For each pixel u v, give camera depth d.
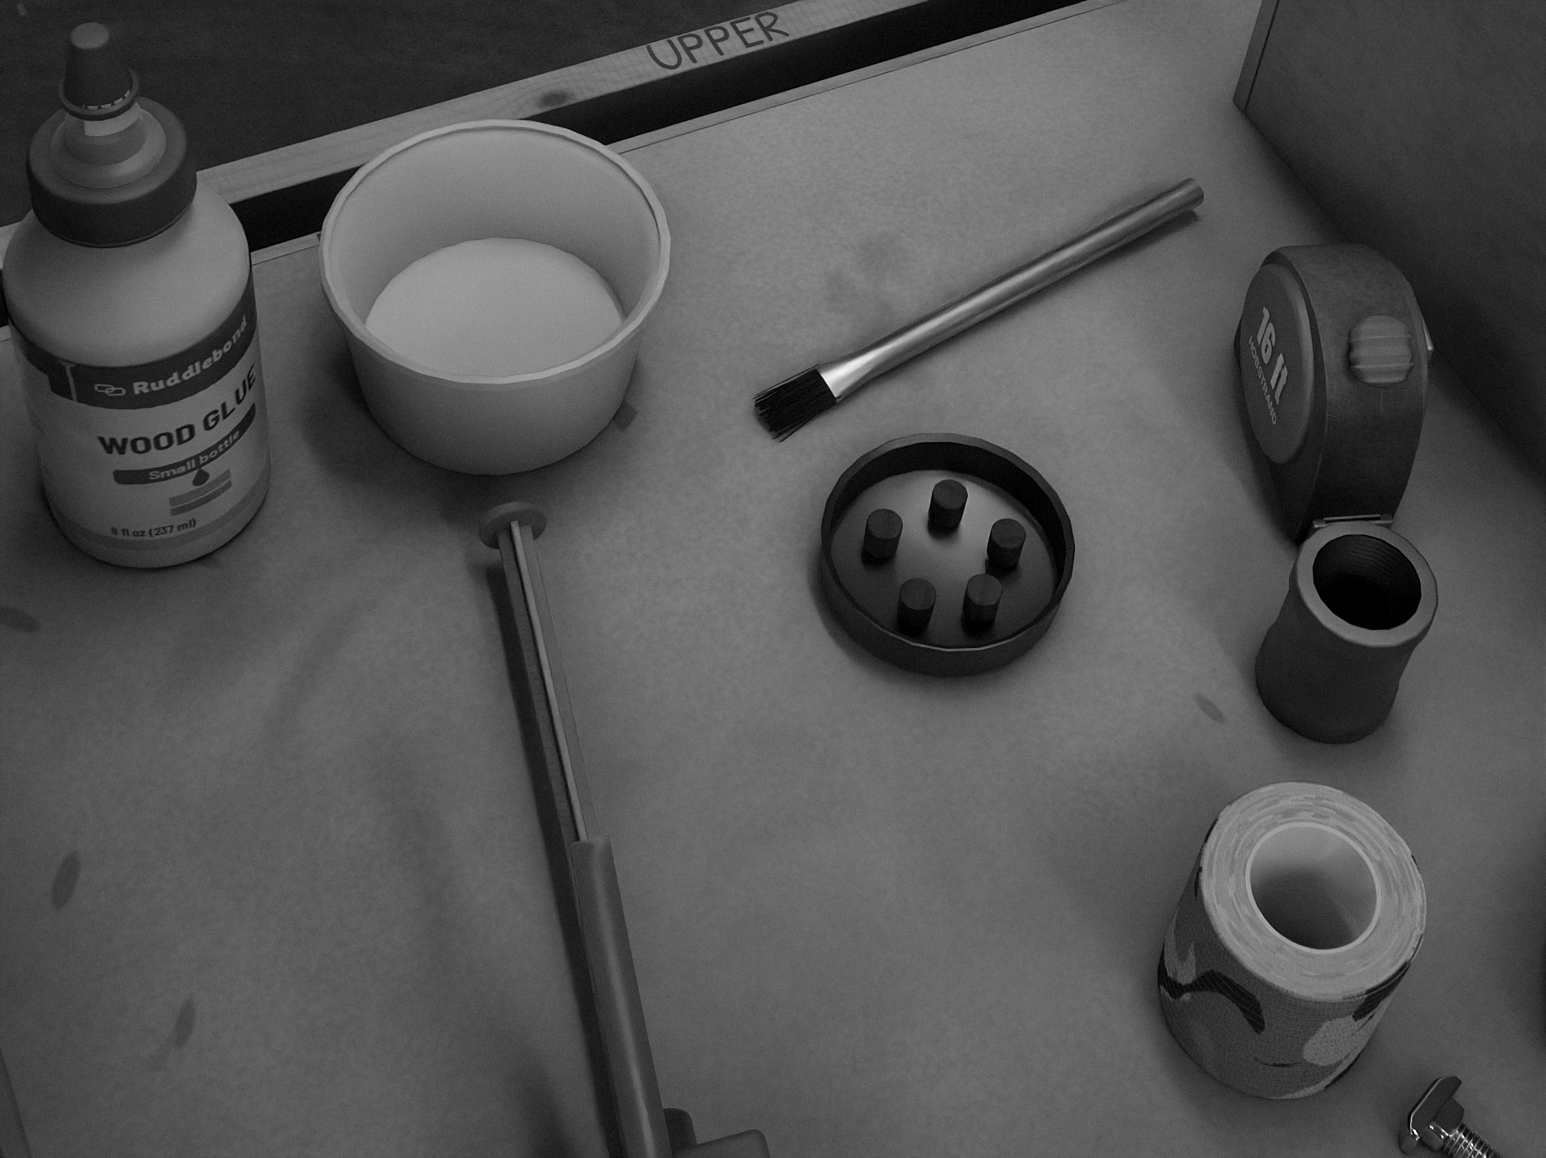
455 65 1.725
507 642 0.600
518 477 0.635
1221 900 0.524
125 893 0.542
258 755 0.570
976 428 0.668
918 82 0.761
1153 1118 0.538
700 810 0.575
